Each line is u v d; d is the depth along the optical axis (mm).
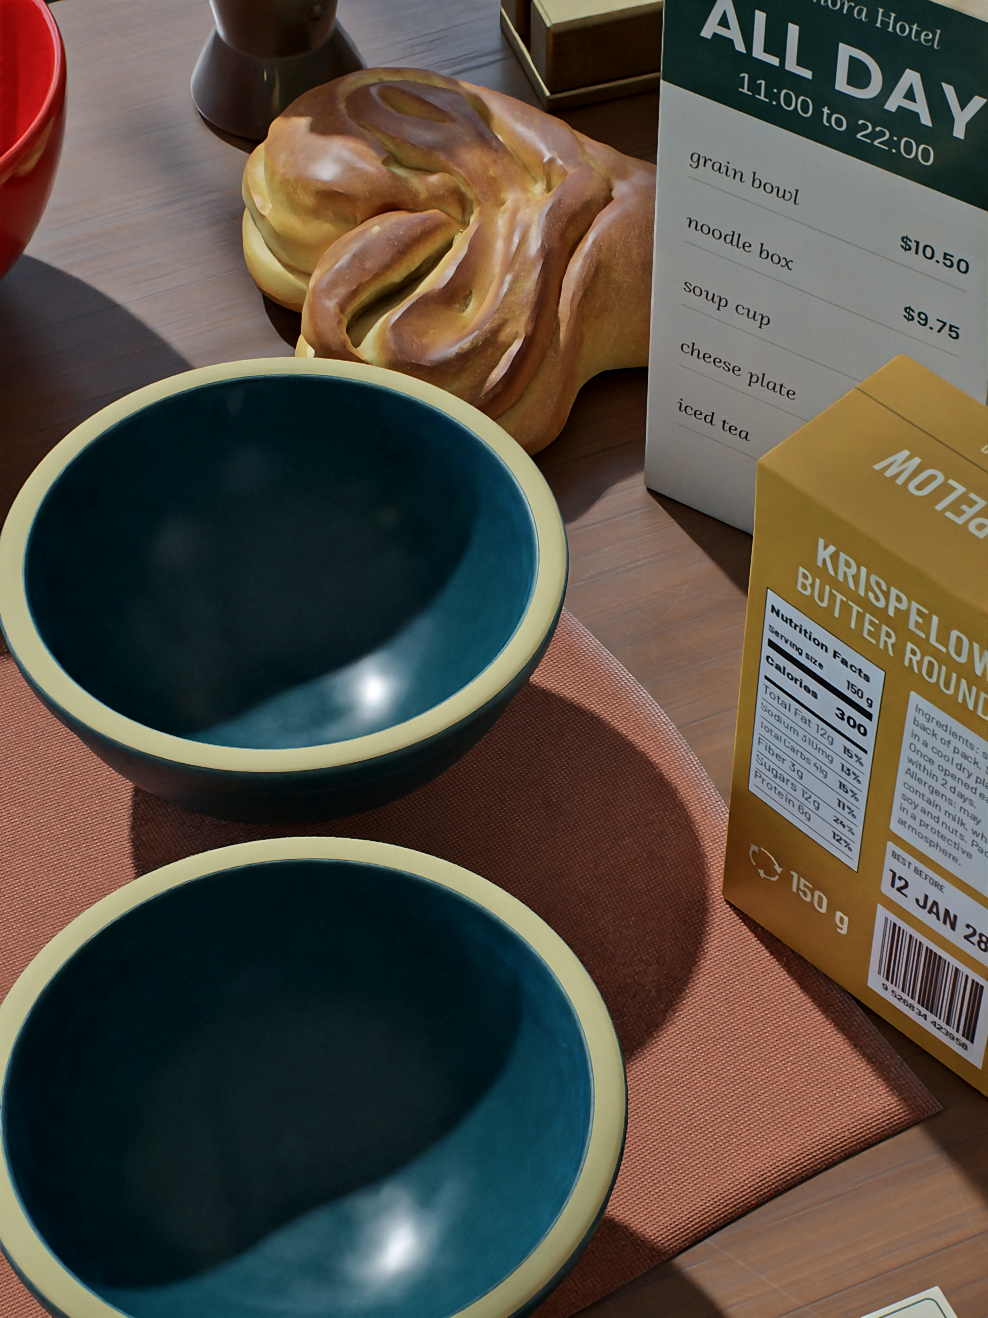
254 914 807
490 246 986
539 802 898
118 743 824
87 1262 767
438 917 798
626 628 941
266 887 802
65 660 879
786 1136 826
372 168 997
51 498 883
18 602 855
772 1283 799
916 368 772
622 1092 754
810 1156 822
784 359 906
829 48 822
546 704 921
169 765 820
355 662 919
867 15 808
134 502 913
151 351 1018
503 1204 787
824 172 851
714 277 900
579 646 935
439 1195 800
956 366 870
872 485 746
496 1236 782
